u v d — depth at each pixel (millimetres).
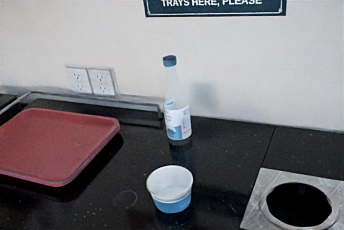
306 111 848
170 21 858
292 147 813
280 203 1034
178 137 863
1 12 1078
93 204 751
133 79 1016
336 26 711
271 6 737
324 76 780
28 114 1086
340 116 820
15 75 1229
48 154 904
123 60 990
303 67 788
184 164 818
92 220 713
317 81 794
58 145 932
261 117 911
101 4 912
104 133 949
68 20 988
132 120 1015
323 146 800
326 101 813
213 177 767
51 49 1082
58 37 1041
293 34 755
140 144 910
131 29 918
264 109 894
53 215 741
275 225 636
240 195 712
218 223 661
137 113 1044
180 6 821
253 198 699
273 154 802
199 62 892
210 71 894
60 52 1074
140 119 1013
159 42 906
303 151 796
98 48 1002
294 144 821
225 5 776
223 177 763
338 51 737
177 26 858
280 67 811
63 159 876
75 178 832
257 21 771
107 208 735
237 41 817
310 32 738
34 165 873
